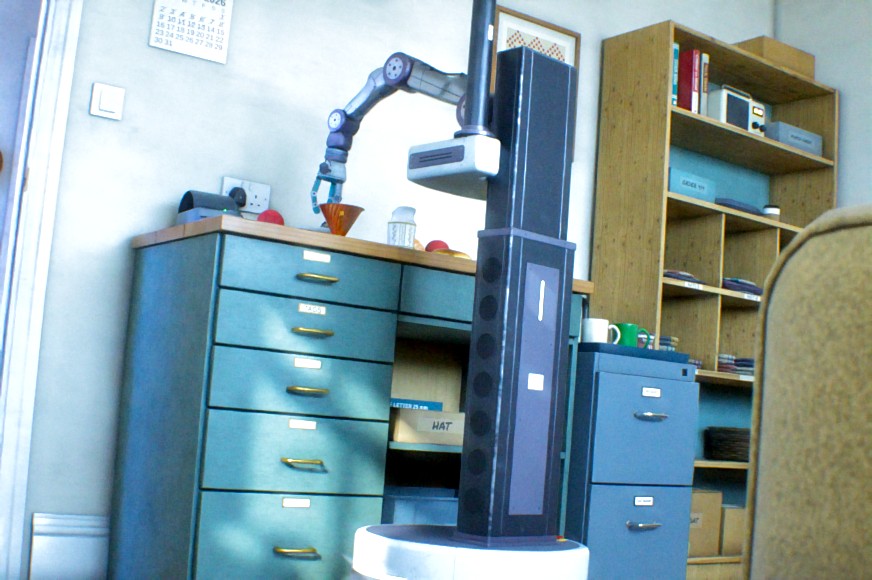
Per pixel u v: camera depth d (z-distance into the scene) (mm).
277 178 3235
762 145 4049
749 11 4522
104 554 2869
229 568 2503
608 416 3158
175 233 2714
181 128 3065
